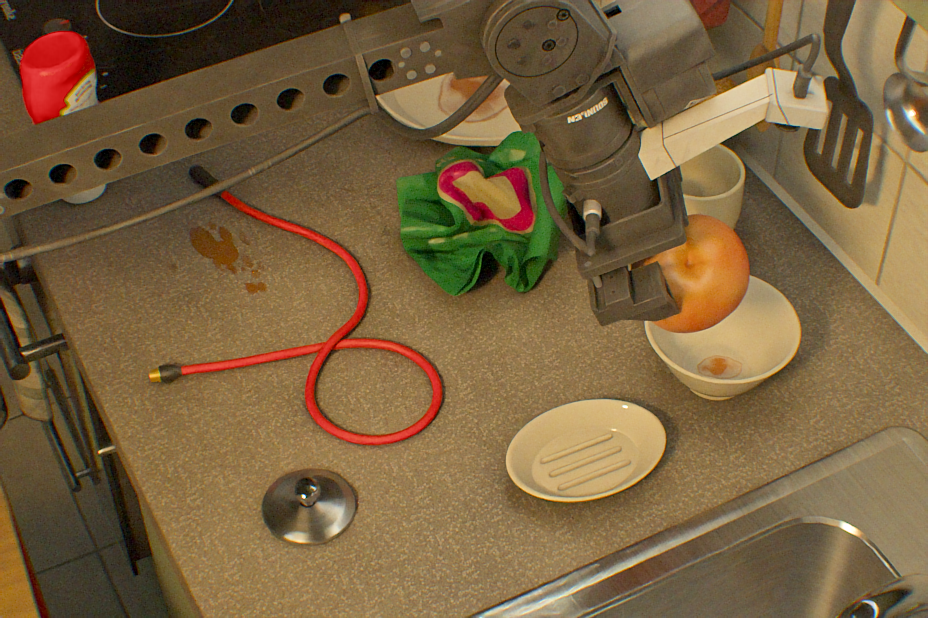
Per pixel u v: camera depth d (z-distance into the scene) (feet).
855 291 4.307
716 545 3.702
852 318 4.234
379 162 4.674
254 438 3.936
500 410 4.005
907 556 3.673
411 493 3.819
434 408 3.976
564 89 2.987
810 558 3.847
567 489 3.804
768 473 3.863
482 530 3.743
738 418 3.987
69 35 4.285
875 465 3.868
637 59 3.012
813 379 4.080
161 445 3.917
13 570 4.374
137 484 3.872
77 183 2.907
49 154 2.847
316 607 3.587
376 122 4.805
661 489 3.829
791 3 4.204
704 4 4.162
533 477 3.829
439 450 3.913
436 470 3.869
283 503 3.760
